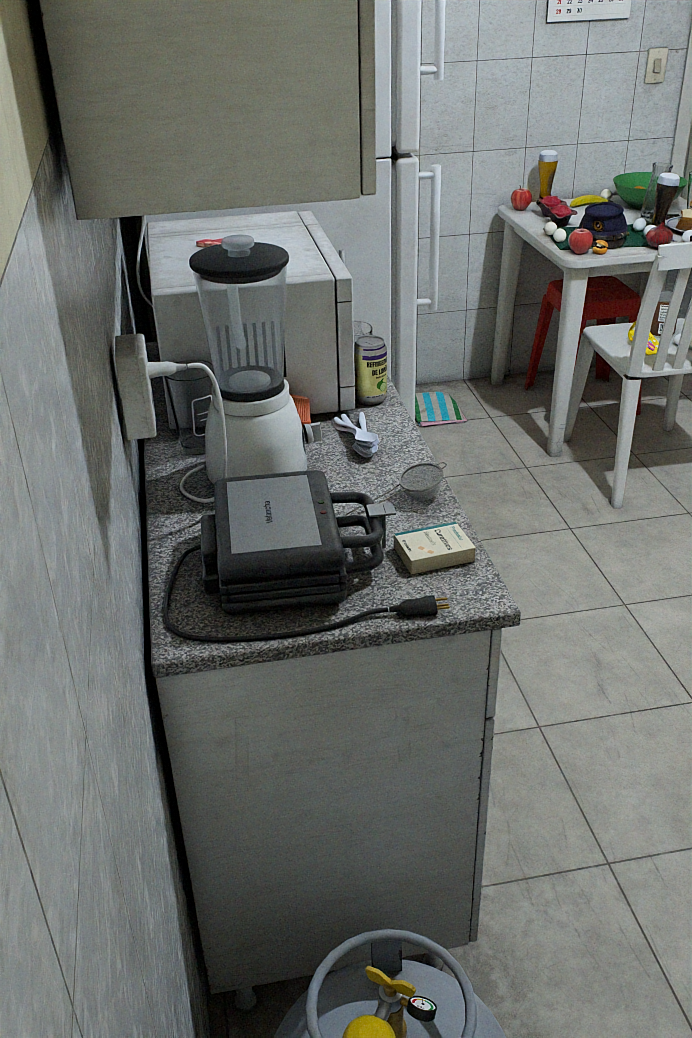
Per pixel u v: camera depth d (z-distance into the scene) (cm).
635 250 310.4
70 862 54.8
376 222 220.1
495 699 140.2
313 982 128.0
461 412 372.3
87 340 104.0
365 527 143.9
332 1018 132.6
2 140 62.8
